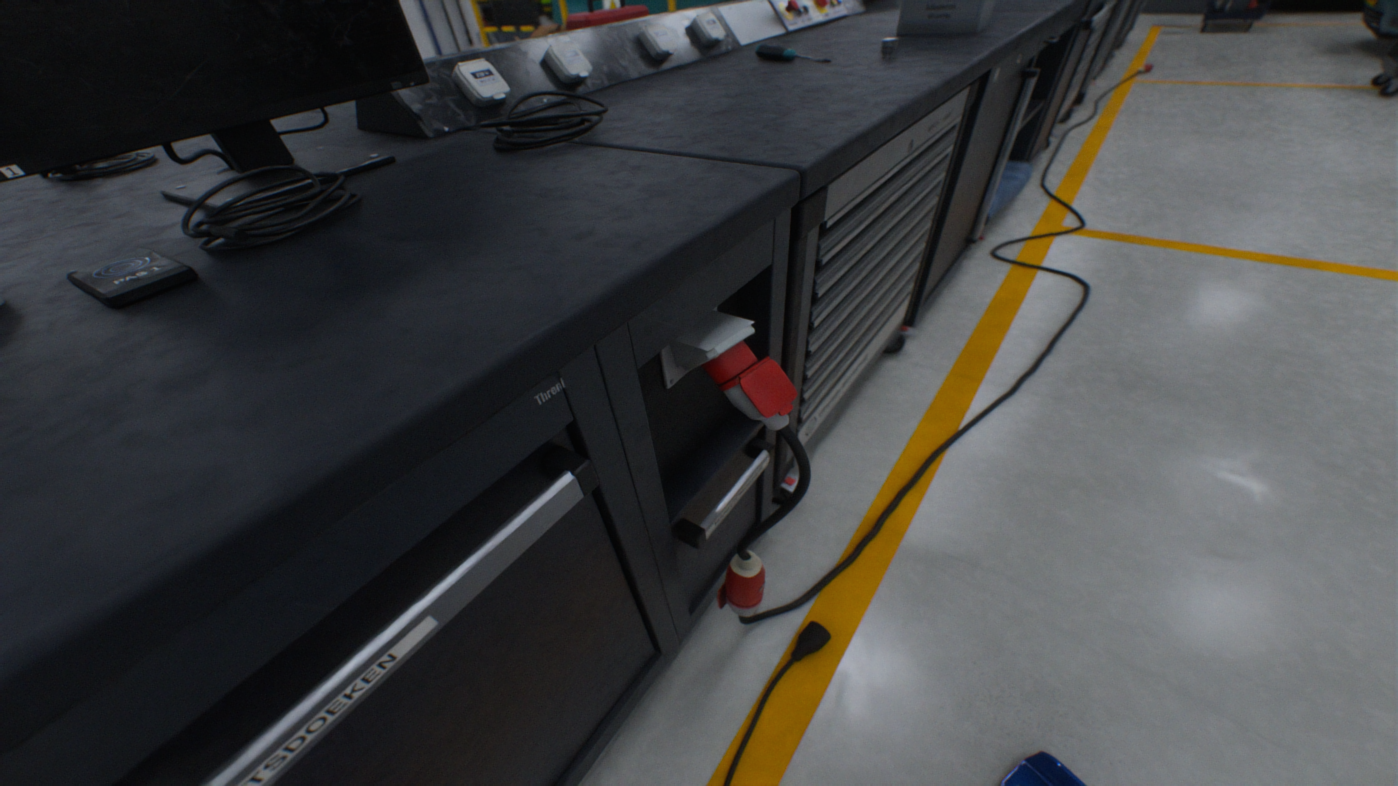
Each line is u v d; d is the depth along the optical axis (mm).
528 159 743
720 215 535
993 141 1735
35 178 865
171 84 606
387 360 372
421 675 467
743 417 931
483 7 14072
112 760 276
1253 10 5996
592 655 755
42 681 228
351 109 1146
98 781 275
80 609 235
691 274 520
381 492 331
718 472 846
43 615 234
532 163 726
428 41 3441
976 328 1917
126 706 271
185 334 422
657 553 768
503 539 419
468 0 12726
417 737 499
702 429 859
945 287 2150
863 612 1137
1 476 307
